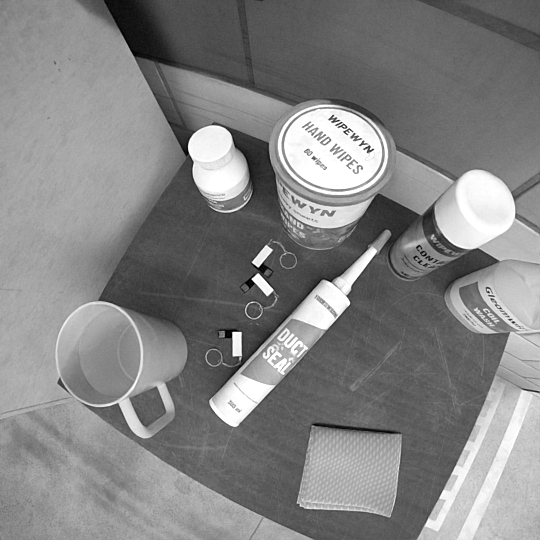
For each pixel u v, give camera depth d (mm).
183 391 400
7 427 1229
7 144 243
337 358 408
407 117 329
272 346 368
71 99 281
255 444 386
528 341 729
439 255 308
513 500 1147
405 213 450
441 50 230
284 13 269
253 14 285
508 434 1213
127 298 427
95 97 308
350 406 395
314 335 373
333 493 365
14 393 386
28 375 402
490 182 239
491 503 1148
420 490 368
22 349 373
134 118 386
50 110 265
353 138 287
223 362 405
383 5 219
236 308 423
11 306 328
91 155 350
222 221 449
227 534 1142
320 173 279
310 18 263
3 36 202
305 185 276
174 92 505
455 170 364
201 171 362
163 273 434
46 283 374
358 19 242
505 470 1178
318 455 366
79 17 242
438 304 422
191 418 393
